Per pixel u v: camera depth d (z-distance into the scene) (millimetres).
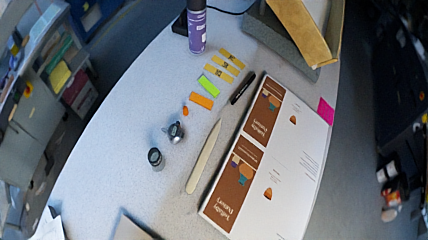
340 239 1192
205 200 429
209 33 619
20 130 945
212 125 500
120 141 485
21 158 1031
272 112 502
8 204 815
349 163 1410
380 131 1380
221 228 407
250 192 432
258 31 569
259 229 405
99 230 407
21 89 706
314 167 451
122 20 2018
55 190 433
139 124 501
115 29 1961
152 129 496
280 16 410
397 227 1129
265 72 564
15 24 69
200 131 495
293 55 535
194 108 517
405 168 1053
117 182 449
